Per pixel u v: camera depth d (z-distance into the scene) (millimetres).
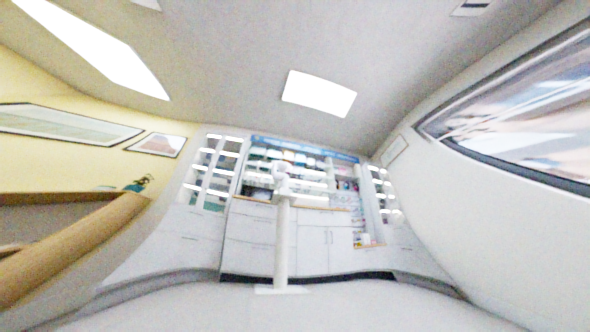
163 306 710
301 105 2504
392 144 2696
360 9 1454
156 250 1084
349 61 1771
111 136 2035
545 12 1752
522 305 1482
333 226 1586
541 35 1703
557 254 1394
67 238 1223
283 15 1459
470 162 1646
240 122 2805
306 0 1401
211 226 1341
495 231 1514
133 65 1933
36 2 1766
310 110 2579
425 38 1661
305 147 2595
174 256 1081
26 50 2120
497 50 1832
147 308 750
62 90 2307
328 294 784
